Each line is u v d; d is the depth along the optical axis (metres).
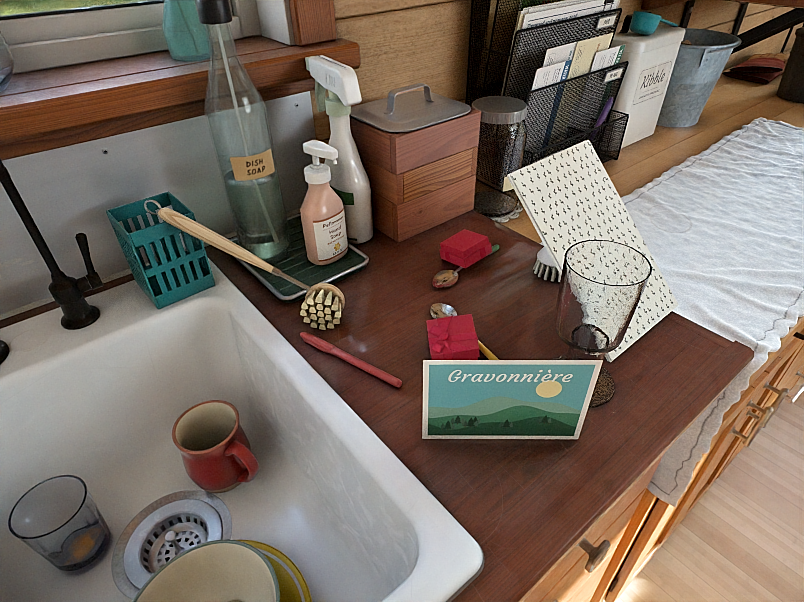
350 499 0.526
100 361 0.597
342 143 0.687
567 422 0.470
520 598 0.384
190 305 0.642
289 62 0.668
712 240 0.824
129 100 0.573
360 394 0.532
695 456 0.714
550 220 0.569
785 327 0.650
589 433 0.490
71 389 0.590
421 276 0.696
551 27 0.860
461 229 0.793
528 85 0.917
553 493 0.442
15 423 0.567
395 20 0.795
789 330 0.663
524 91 0.920
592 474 0.456
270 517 0.628
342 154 0.690
